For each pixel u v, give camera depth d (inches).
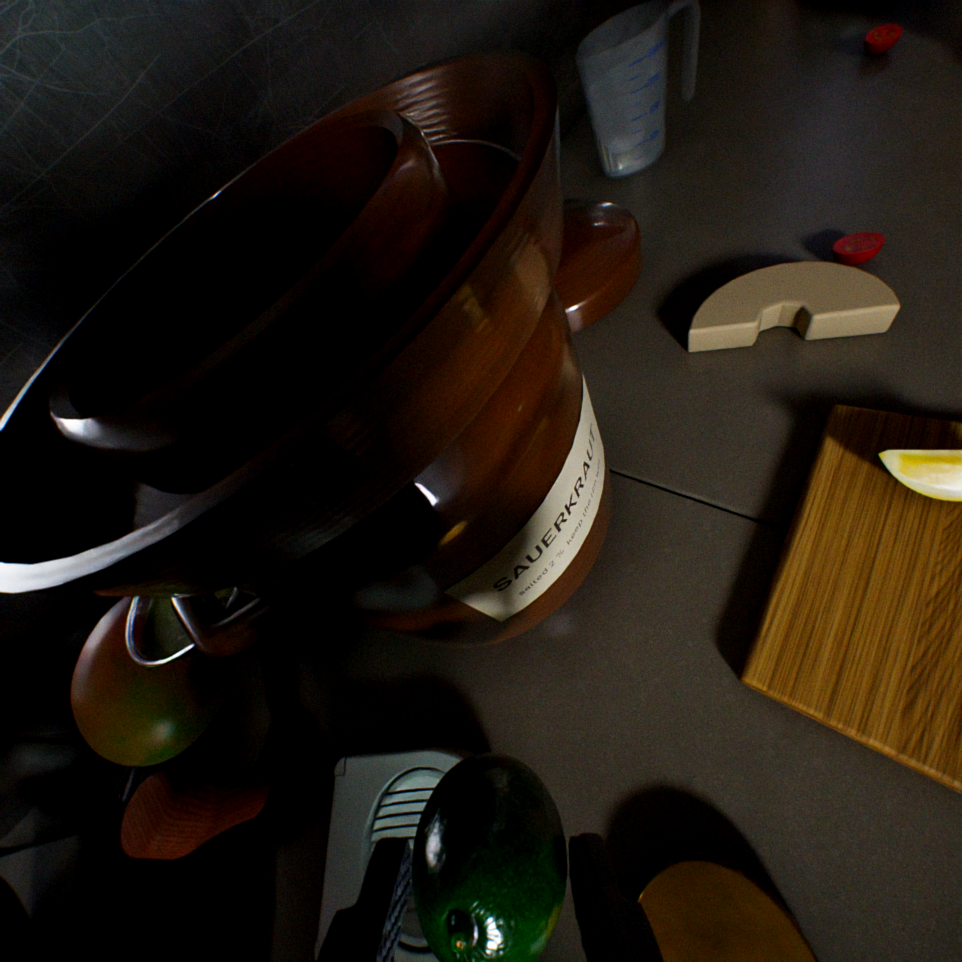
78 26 9.54
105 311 6.28
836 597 8.13
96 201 10.68
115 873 11.97
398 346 2.79
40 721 13.68
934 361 9.98
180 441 3.98
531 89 4.19
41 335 10.75
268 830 10.46
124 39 10.12
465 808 4.86
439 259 4.49
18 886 13.10
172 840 7.87
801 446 10.23
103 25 9.81
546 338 5.54
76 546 4.92
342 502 3.41
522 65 4.59
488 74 5.36
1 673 12.48
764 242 13.90
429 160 4.57
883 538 8.30
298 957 9.16
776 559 9.26
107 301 6.36
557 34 20.47
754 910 6.53
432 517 4.92
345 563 5.02
